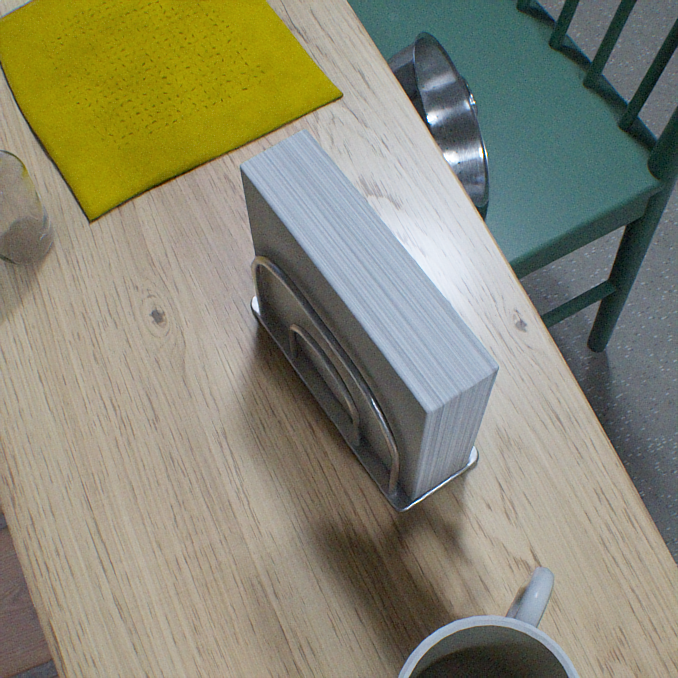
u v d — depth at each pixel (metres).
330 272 0.413
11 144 0.598
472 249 0.562
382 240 0.418
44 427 0.528
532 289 1.397
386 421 0.440
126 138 0.593
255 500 0.511
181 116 0.598
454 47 0.990
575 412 0.525
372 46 0.620
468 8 1.011
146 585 0.496
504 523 0.504
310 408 0.529
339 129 0.595
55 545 0.504
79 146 0.591
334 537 0.503
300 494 0.512
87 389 0.535
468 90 0.938
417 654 0.387
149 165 0.584
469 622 0.391
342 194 0.427
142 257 0.565
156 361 0.540
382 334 0.402
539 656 0.406
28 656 0.480
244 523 0.507
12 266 0.565
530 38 0.995
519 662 0.439
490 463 0.516
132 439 0.524
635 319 1.378
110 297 0.555
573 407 0.527
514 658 0.439
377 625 0.487
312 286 0.439
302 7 0.634
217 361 0.540
